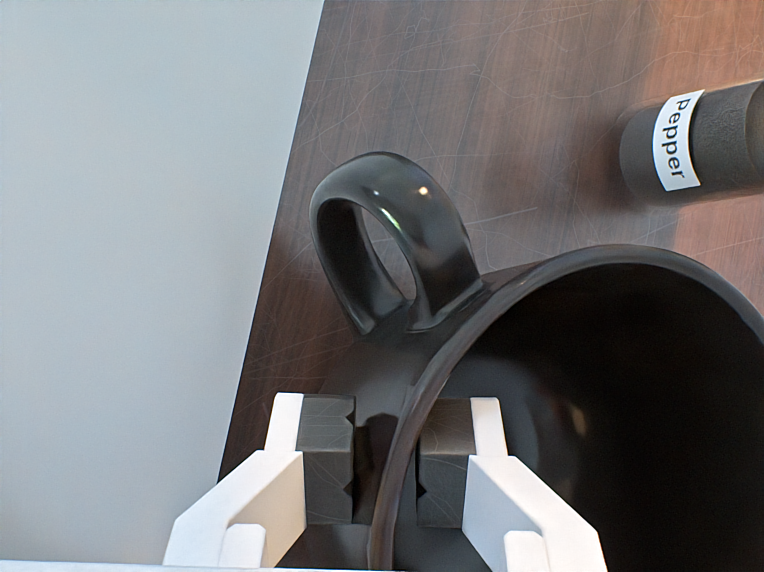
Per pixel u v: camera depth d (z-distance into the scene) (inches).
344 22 8.18
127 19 7.21
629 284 6.62
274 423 5.47
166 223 7.40
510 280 5.62
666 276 6.34
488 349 8.50
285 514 5.29
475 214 8.92
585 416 8.74
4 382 6.83
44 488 6.99
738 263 10.75
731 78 10.63
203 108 7.53
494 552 5.25
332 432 5.41
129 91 7.23
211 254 7.59
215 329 7.63
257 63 7.75
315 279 8.10
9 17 6.78
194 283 7.53
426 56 8.60
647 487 8.28
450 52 8.73
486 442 5.32
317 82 8.06
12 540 6.88
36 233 6.92
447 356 5.33
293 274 8.00
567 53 9.43
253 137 7.75
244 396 7.80
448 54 8.72
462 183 8.83
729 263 10.68
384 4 8.37
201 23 7.50
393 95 8.44
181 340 7.49
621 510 8.47
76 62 7.03
